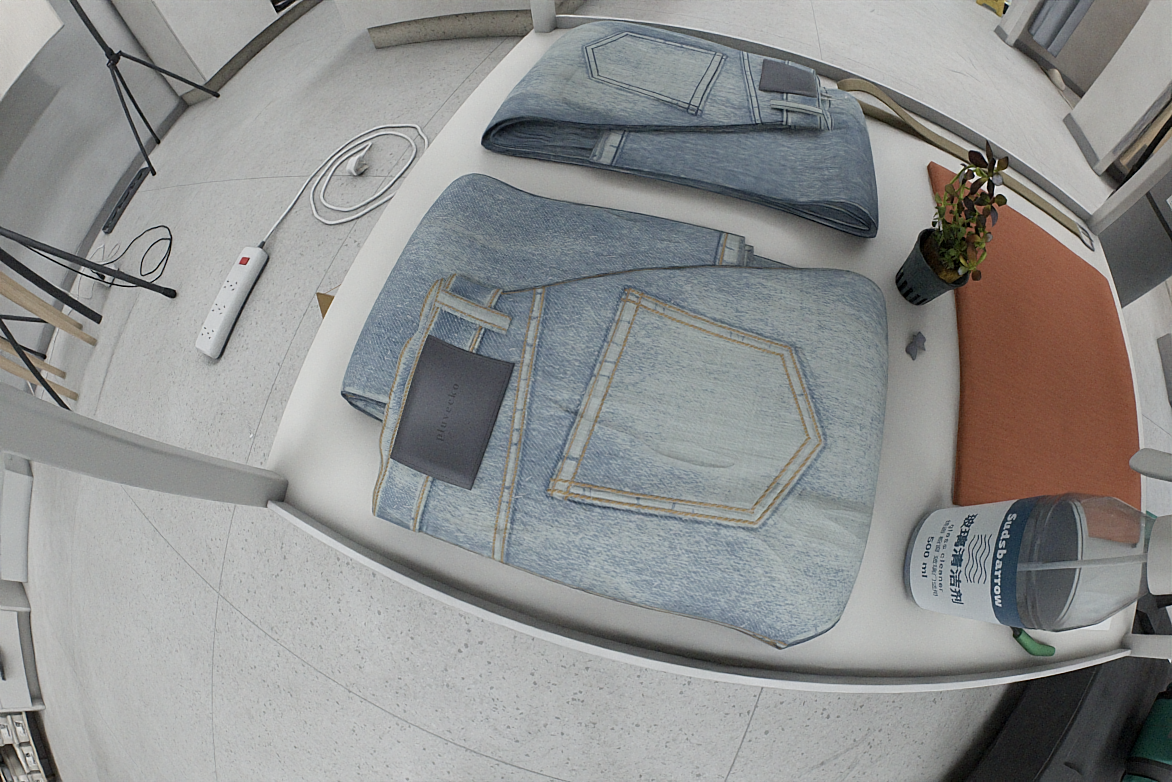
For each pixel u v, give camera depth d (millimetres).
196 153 782
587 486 219
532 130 337
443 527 220
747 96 326
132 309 593
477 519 218
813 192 293
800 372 228
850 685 191
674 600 203
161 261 628
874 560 233
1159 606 184
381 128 698
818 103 309
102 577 382
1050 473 233
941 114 364
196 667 364
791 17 874
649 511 212
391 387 238
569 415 237
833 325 235
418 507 219
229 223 644
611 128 316
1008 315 279
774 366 233
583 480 221
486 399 234
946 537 195
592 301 258
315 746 352
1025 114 837
